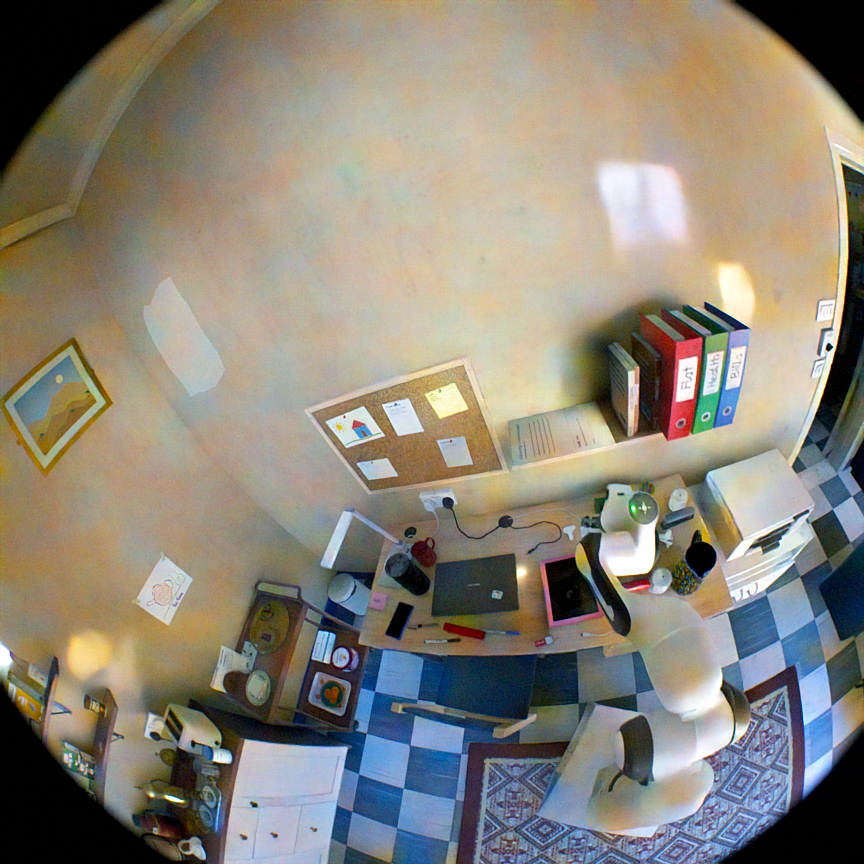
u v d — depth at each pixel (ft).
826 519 2.636
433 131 1.515
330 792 2.264
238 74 0.896
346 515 3.259
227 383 3.267
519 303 2.377
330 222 2.035
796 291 1.533
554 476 3.676
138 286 2.323
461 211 1.936
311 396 3.265
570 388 2.845
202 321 2.691
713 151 1.082
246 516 4.839
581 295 2.245
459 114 1.404
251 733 2.194
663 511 3.068
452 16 0.730
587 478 3.645
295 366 3.017
